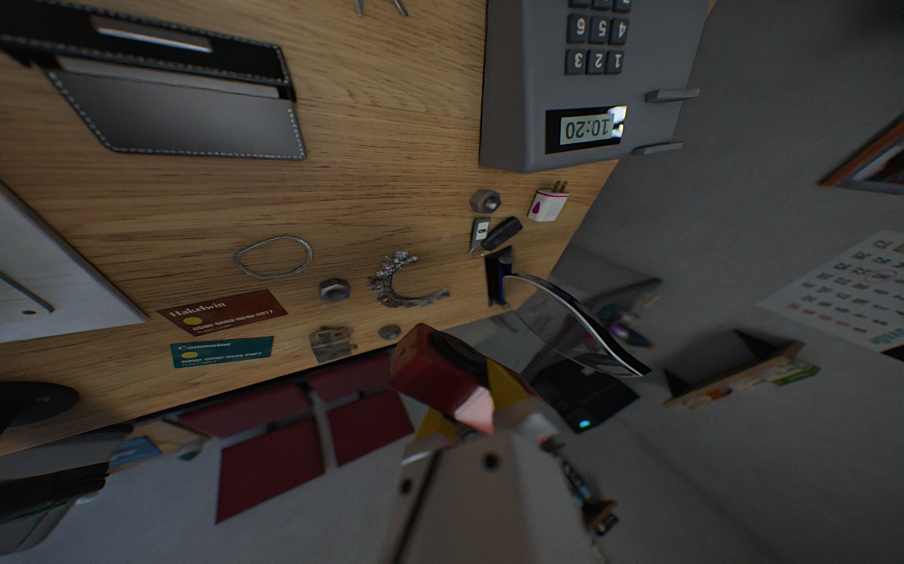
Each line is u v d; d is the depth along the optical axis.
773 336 0.952
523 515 0.066
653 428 1.471
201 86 0.133
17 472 0.567
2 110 0.116
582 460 1.426
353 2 0.138
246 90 0.141
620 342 1.492
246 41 0.124
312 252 0.238
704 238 1.039
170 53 0.113
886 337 0.752
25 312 0.167
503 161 0.213
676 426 1.355
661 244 1.174
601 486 1.323
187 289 0.213
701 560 1.111
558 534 0.067
